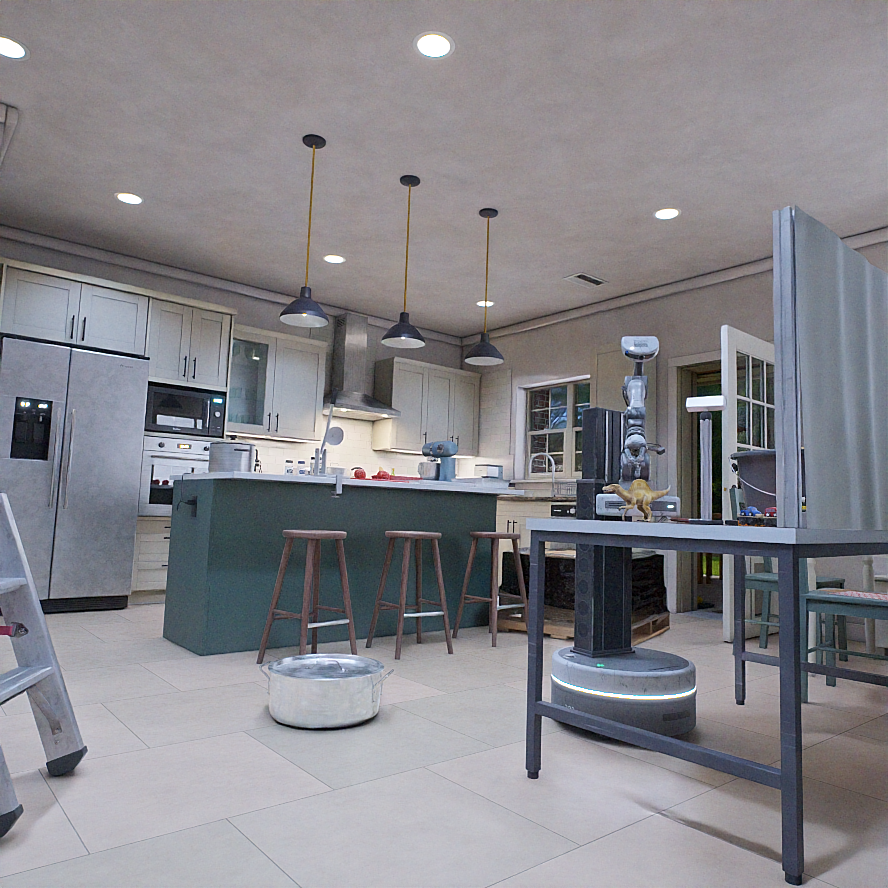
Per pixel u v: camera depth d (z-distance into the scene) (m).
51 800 1.737
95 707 2.529
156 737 2.229
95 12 2.844
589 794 1.890
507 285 6.066
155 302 5.249
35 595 1.937
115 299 5.047
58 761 1.890
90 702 2.589
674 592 5.605
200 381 5.435
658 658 2.568
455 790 1.886
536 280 5.911
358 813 1.723
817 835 1.688
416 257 5.470
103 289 4.997
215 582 3.506
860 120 3.419
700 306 5.679
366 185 4.283
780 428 1.549
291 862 1.475
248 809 1.724
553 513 5.877
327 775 1.961
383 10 2.777
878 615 2.812
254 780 1.907
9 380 4.430
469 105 3.405
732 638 4.320
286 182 4.279
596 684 2.352
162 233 5.158
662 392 5.881
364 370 6.826
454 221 4.769
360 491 4.089
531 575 2.055
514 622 4.426
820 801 1.896
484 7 2.742
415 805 1.781
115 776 1.902
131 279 5.701
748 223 4.641
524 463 7.245
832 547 1.673
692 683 2.416
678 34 2.857
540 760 2.003
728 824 1.732
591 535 1.910
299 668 2.563
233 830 1.610
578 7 2.725
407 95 3.340
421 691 2.909
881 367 1.925
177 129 3.714
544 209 4.534
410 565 4.292
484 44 2.958
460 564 4.551
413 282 6.072
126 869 1.424
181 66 3.177
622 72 3.113
